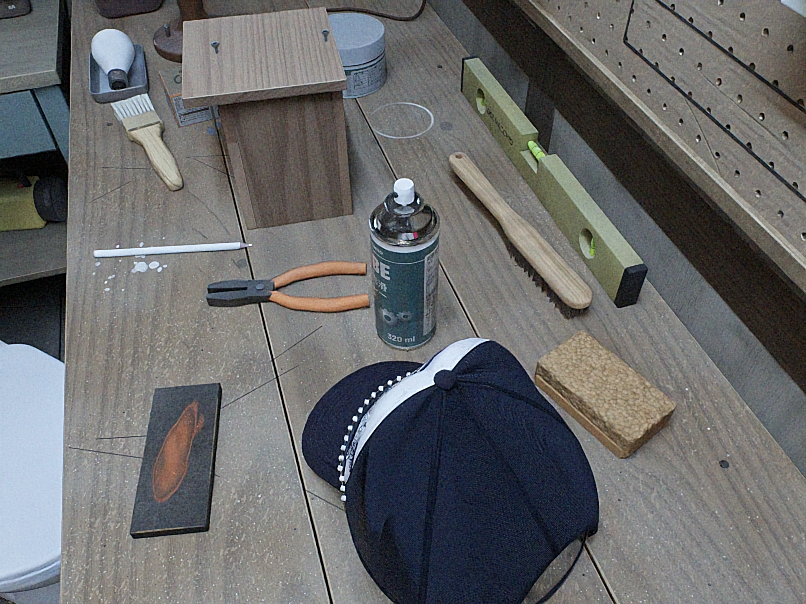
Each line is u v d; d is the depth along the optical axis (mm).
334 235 782
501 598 458
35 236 1543
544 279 692
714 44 511
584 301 662
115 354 668
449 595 456
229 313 703
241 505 559
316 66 680
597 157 777
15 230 1557
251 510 556
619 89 633
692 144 562
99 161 884
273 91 656
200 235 785
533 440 477
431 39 1097
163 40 1065
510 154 869
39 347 1760
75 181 856
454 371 469
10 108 1194
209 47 709
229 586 515
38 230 1556
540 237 722
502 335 678
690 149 564
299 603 506
